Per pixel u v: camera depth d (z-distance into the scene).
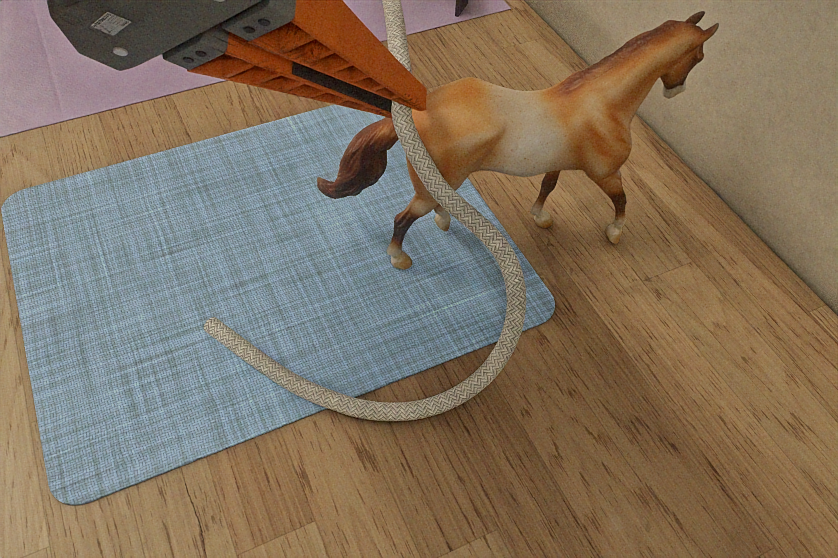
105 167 0.538
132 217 0.508
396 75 0.348
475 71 0.623
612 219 0.521
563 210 0.525
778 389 0.438
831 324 0.469
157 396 0.423
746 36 0.472
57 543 0.372
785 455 0.412
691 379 0.441
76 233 0.498
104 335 0.448
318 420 0.418
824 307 0.477
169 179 0.532
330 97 0.359
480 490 0.395
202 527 0.379
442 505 0.389
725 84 0.502
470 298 0.472
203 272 0.480
